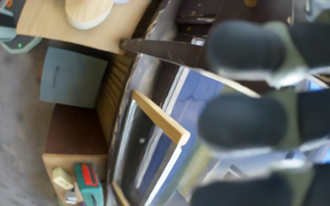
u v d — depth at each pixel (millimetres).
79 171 399
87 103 643
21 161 525
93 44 320
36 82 585
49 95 438
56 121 531
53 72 412
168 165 273
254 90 89
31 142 658
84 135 602
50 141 390
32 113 627
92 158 490
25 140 584
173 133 264
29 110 590
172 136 265
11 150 399
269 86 80
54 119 530
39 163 769
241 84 97
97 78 625
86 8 150
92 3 151
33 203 604
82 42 288
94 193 369
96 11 171
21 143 535
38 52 492
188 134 260
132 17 354
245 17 91
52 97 457
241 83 97
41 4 98
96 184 383
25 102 531
